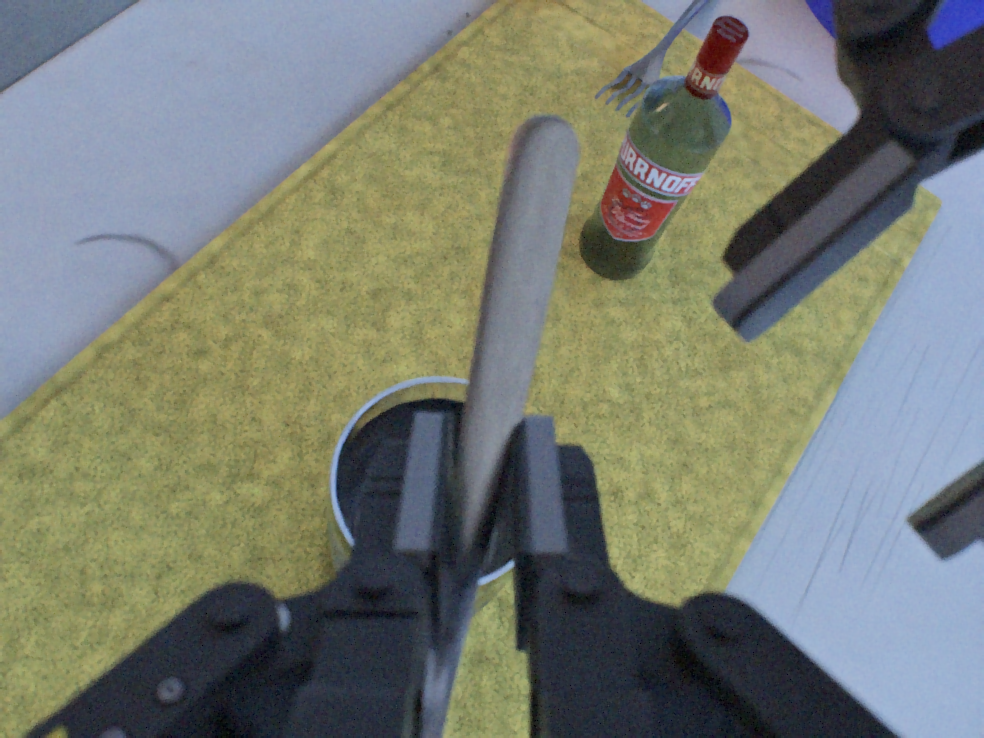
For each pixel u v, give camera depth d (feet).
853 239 0.426
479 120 1.490
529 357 0.461
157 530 1.095
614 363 1.321
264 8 1.542
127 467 1.123
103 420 1.145
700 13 1.739
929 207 1.587
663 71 1.623
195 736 0.350
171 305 1.237
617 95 1.506
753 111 1.618
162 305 1.234
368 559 0.359
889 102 0.397
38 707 0.983
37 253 1.252
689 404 1.311
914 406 1.400
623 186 1.185
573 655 0.318
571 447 0.461
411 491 0.405
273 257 1.300
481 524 0.453
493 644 1.104
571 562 0.361
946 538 0.373
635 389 1.307
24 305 1.213
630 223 1.235
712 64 0.980
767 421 1.322
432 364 1.267
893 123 0.395
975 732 1.175
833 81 1.718
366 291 1.302
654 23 1.679
